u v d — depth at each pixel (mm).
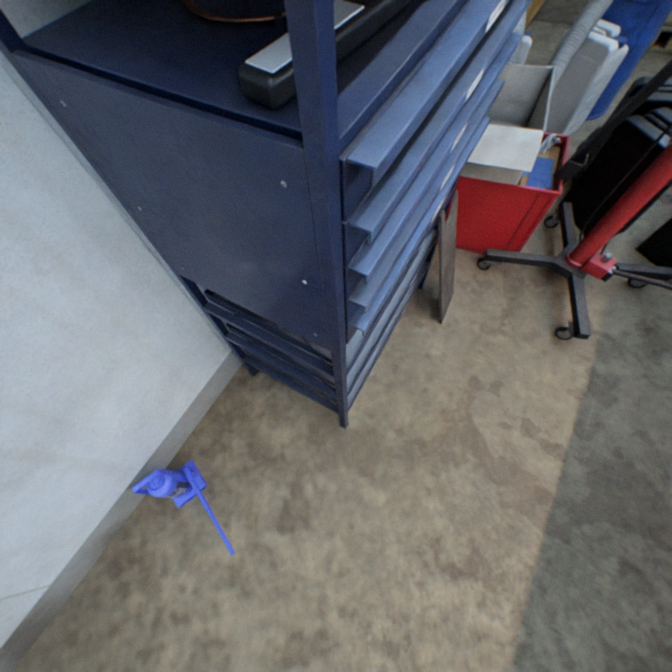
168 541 1275
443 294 1468
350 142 351
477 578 1155
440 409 1432
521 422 1383
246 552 1239
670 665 1032
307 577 1191
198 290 972
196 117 365
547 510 1233
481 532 1215
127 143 484
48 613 1165
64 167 632
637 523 1199
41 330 721
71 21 492
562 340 1537
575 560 1161
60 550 1069
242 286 706
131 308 897
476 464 1321
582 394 1418
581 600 1113
